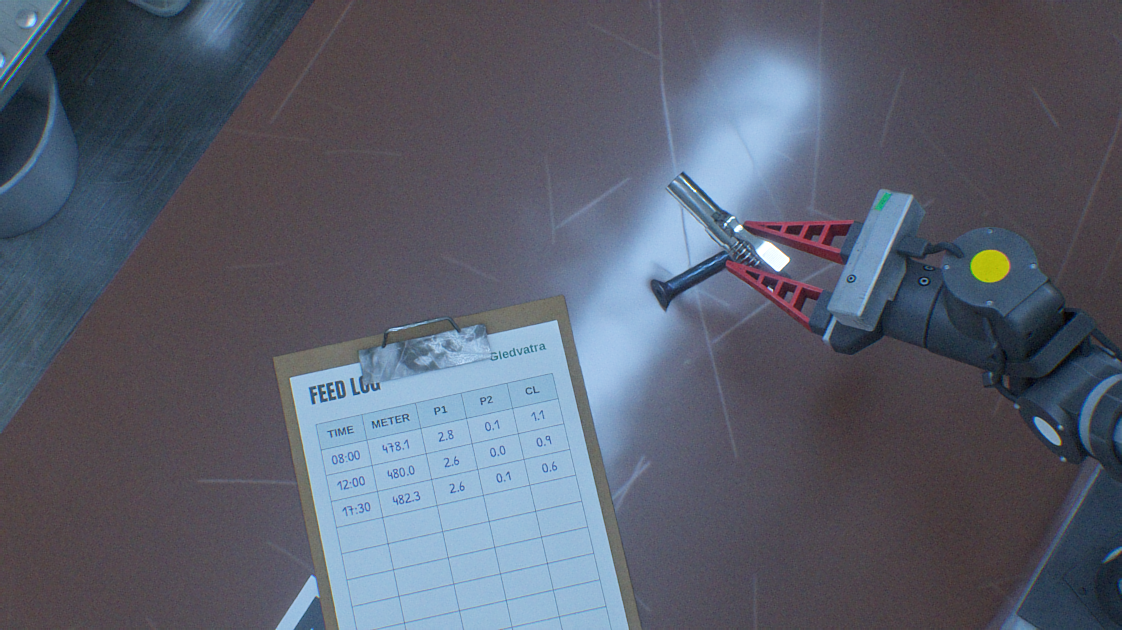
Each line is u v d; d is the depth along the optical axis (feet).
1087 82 4.675
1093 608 4.211
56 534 4.437
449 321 4.495
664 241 4.590
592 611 4.369
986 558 4.403
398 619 4.369
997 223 4.593
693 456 4.466
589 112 4.670
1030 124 4.651
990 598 4.381
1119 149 4.634
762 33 4.714
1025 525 4.420
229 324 4.552
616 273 4.572
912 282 3.850
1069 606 4.225
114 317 4.559
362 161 4.645
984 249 3.642
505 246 4.591
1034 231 4.587
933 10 4.724
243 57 6.427
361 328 4.546
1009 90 4.672
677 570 4.403
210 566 4.416
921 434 4.473
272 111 4.678
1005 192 4.611
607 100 4.676
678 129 4.657
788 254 4.579
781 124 4.657
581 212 4.609
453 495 4.435
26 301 6.233
